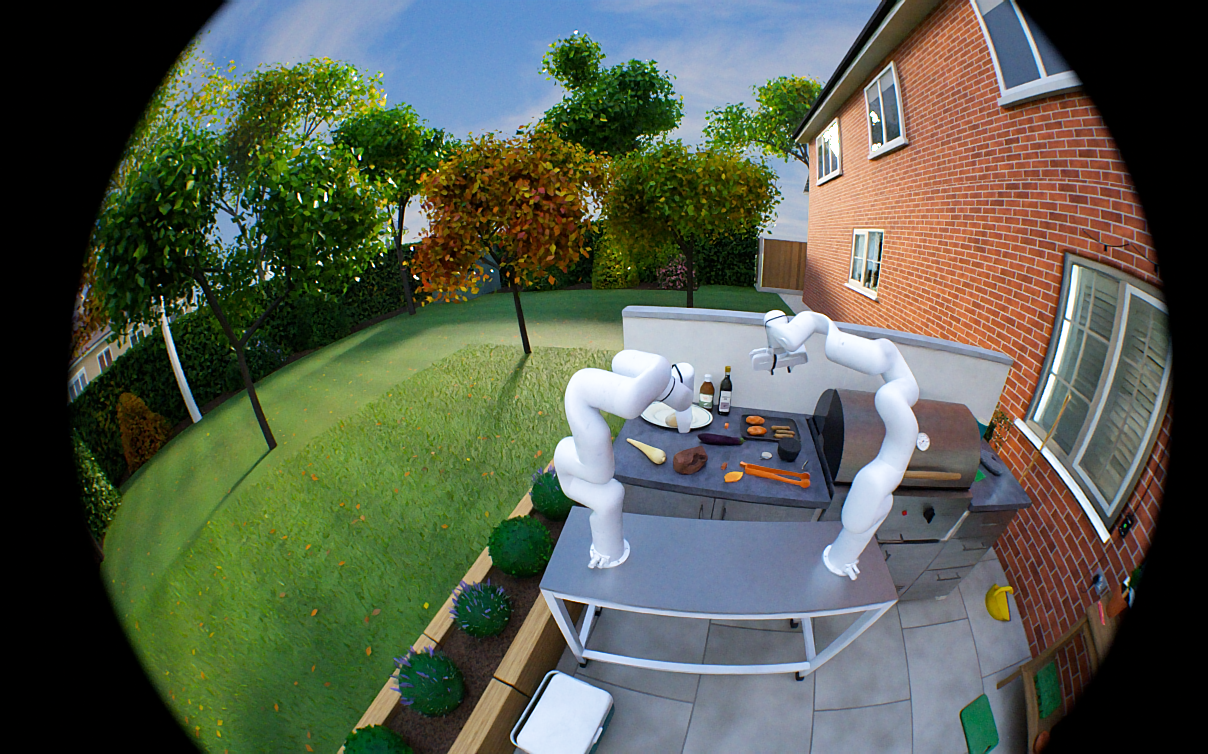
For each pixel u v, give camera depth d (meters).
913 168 2.291
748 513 1.164
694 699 1.032
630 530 1.008
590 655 1.124
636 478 1.221
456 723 0.688
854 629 0.736
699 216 3.818
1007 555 0.980
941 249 2.135
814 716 0.812
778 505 1.106
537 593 1.282
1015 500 0.681
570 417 0.663
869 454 0.963
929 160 1.922
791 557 0.839
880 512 0.611
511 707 0.821
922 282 2.607
